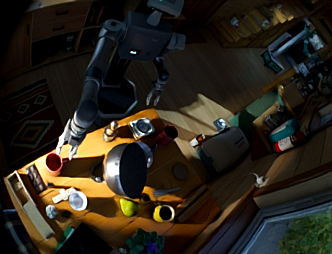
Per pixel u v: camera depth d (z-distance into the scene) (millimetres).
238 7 3469
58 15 1037
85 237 629
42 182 620
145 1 930
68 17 1149
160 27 1001
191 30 3273
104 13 1603
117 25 870
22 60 1101
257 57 4620
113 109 1522
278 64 4542
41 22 949
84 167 779
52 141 1317
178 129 2178
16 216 643
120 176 646
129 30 911
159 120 1136
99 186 788
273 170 1212
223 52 3596
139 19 929
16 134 1096
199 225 996
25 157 1102
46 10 885
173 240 875
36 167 627
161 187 971
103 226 718
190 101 2471
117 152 679
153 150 1002
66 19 1149
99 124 1540
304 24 4875
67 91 1560
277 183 947
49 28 1081
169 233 882
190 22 3400
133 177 733
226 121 2722
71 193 687
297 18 4089
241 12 3758
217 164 2039
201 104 2567
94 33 1746
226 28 3719
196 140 2093
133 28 902
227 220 870
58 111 1442
